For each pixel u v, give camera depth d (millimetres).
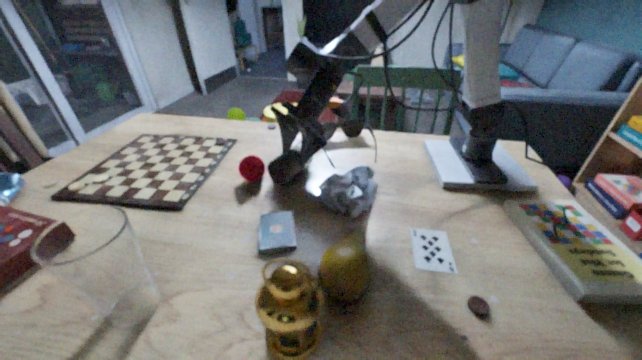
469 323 356
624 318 358
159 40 2990
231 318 366
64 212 544
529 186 569
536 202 516
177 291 399
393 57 3508
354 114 1095
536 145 1718
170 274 423
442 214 525
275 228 484
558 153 1719
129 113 2761
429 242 467
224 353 331
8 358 329
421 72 995
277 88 3653
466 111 574
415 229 493
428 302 380
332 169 659
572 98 1542
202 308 378
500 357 323
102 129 2498
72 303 386
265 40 5711
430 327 353
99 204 563
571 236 446
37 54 1963
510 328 350
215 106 3131
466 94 568
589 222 472
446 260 437
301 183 614
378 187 598
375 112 2526
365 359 323
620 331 345
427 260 437
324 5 3157
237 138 800
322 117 2812
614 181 1516
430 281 407
